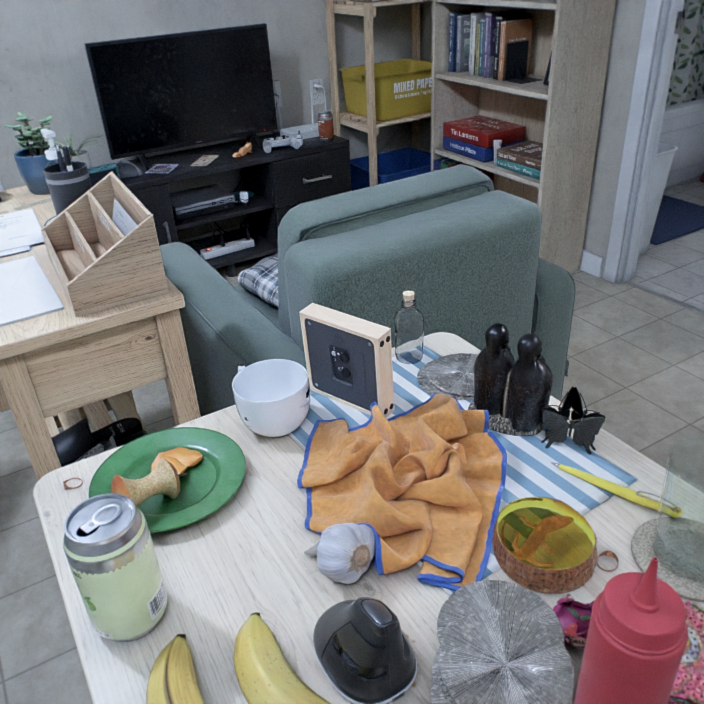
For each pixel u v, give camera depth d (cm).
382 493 69.9
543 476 73.9
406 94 306.6
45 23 255.4
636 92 241.8
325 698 53.7
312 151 290.4
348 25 317.1
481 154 285.4
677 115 351.2
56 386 102.5
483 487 72.0
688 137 363.8
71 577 65.4
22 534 173.2
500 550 62.8
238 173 319.9
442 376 90.5
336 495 72.8
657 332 242.6
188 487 74.7
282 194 291.7
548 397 77.4
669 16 227.3
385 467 68.4
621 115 251.4
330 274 117.0
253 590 63.0
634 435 194.6
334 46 311.3
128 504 56.7
